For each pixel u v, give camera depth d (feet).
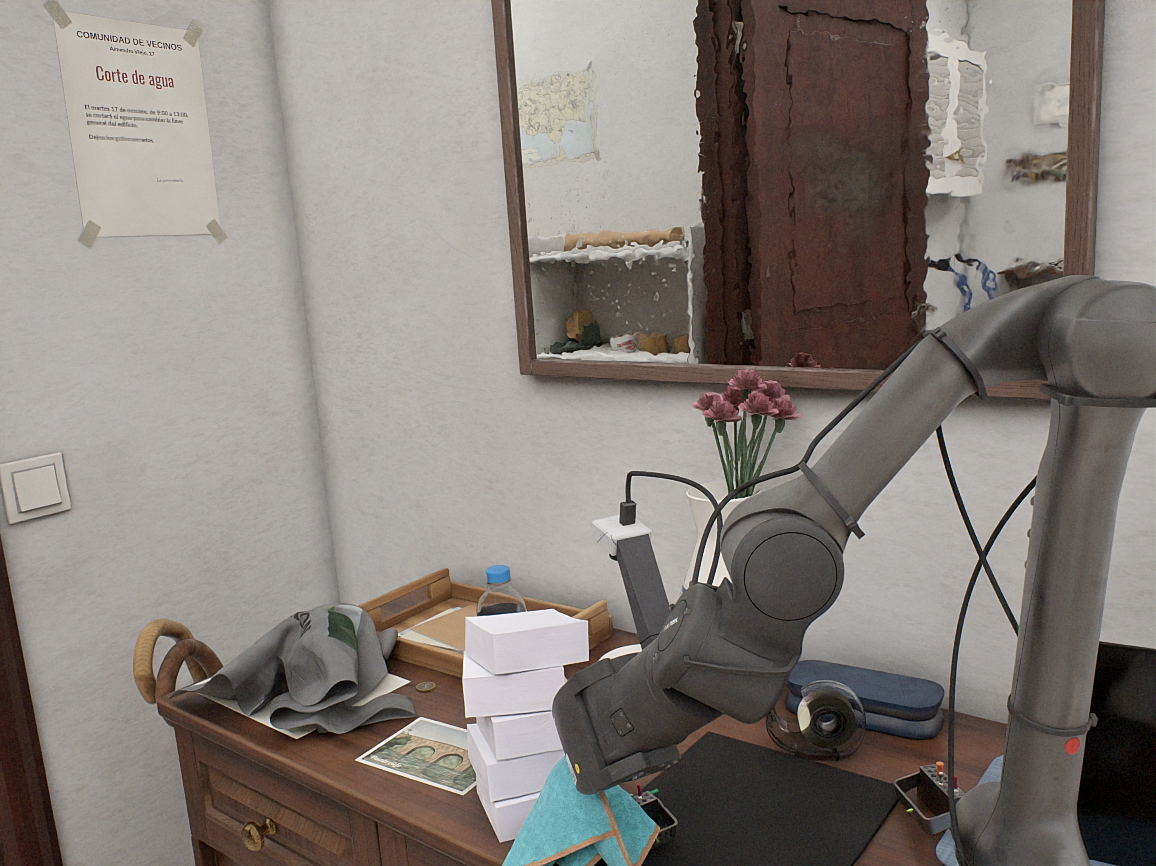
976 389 1.886
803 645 3.830
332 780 3.288
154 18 4.618
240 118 5.005
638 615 2.400
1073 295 1.812
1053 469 1.885
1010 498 3.228
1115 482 1.853
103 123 4.467
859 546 3.599
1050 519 1.903
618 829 2.568
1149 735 2.483
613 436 4.217
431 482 5.018
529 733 2.857
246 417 5.160
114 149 4.515
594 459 4.309
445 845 2.947
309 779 3.362
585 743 2.397
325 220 5.136
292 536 5.441
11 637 4.269
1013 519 3.235
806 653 3.829
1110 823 2.575
